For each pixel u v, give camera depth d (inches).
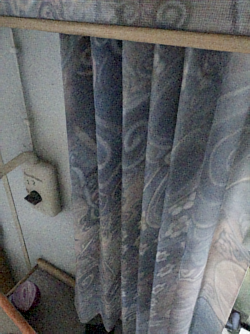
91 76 9.51
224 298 12.92
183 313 11.68
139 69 7.82
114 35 5.67
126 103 8.20
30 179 19.24
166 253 11.39
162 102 7.80
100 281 19.60
